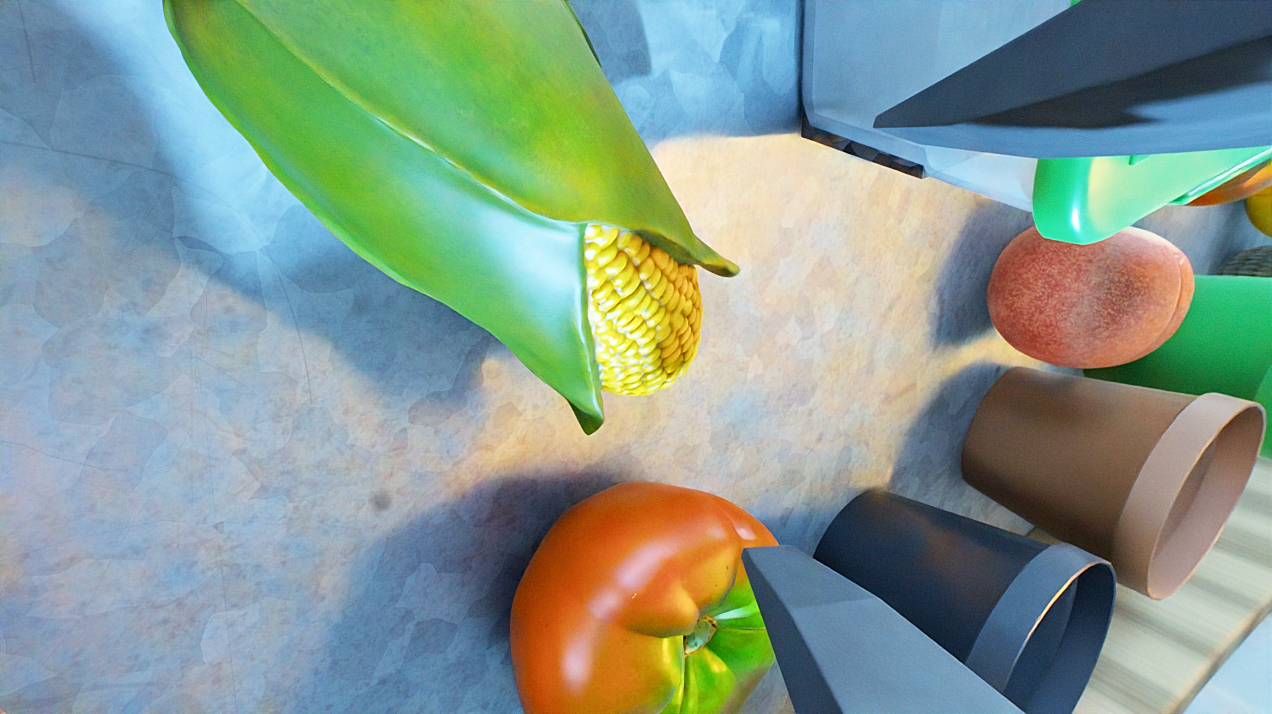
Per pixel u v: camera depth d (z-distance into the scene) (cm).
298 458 18.9
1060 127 8.5
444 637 23.7
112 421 16.2
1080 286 33.8
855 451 35.9
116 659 17.9
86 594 17.0
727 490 30.6
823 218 28.9
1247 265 57.7
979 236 36.6
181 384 16.8
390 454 20.5
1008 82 8.2
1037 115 8.2
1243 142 8.6
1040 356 36.3
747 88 24.4
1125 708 42.3
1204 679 44.6
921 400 38.3
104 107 14.6
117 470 16.6
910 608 32.3
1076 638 36.1
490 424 22.2
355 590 21.2
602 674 20.2
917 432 39.1
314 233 17.5
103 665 17.8
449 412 21.2
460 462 22.0
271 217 16.8
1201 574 49.6
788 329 29.7
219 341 17.0
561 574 21.7
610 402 25.0
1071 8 7.6
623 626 20.5
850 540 35.4
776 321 29.1
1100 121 8.2
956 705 9.7
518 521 24.1
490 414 22.1
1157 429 36.8
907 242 33.0
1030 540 33.1
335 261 18.0
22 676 16.9
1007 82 8.2
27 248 14.6
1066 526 39.2
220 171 16.0
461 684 24.7
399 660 22.9
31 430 15.5
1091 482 37.6
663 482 27.9
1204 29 6.4
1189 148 8.9
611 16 20.5
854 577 34.6
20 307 14.8
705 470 29.3
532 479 23.9
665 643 21.0
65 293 15.1
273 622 19.9
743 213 26.1
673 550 21.1
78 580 16.9
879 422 36.4
